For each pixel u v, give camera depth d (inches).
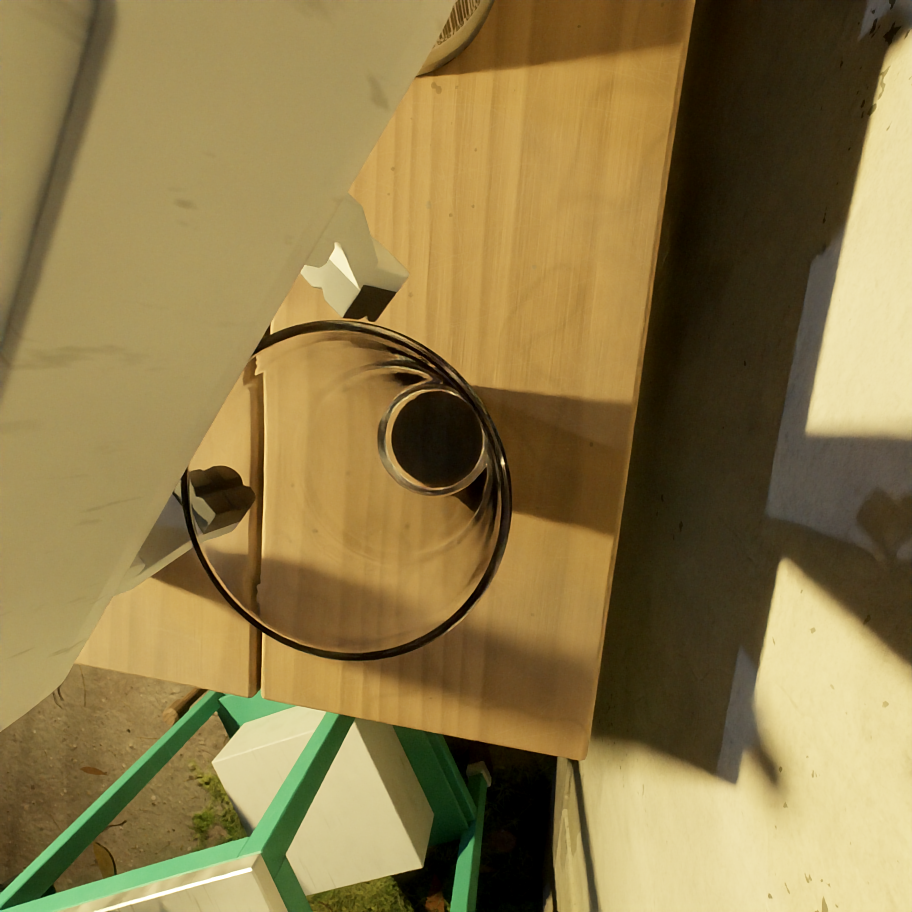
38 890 23.32
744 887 11.33
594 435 10.28
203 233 2.59
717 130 18.54
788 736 10.18
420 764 34.36
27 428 2.77
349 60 2.42
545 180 9.77
